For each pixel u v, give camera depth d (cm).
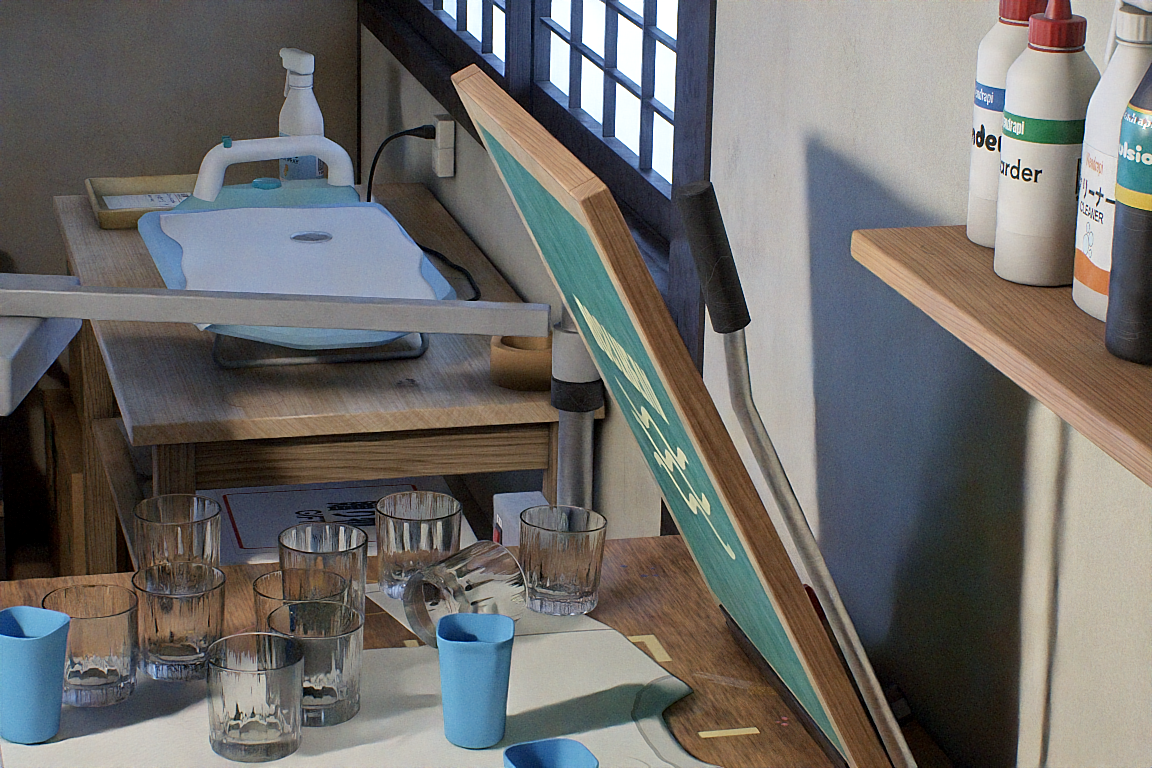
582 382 304.0
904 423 251.2
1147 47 176.4
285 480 343.9
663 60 348.4
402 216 428.0
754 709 251.7
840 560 269.5
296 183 409.3
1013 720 230.9
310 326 305.3
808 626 220.7
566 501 308.9
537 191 228.0
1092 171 179.7
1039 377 170.9
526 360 347.9
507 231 396.5
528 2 399.8
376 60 484.7
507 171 242.0
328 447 343.9
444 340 368.5
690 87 306.4
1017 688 229.7
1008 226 187.9
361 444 344.8
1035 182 185.9
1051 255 187.2
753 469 294.0
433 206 434.0
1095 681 215.1
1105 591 212.5
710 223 202.7
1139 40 176.2
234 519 366.7
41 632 243.1
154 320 306.3
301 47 496.2
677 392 212.4
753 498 216.4
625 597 275.8
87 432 440.8
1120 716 211.1
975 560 236.9
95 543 446.4
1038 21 184.5
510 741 243.8
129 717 246.7
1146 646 206.2
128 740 242.3
